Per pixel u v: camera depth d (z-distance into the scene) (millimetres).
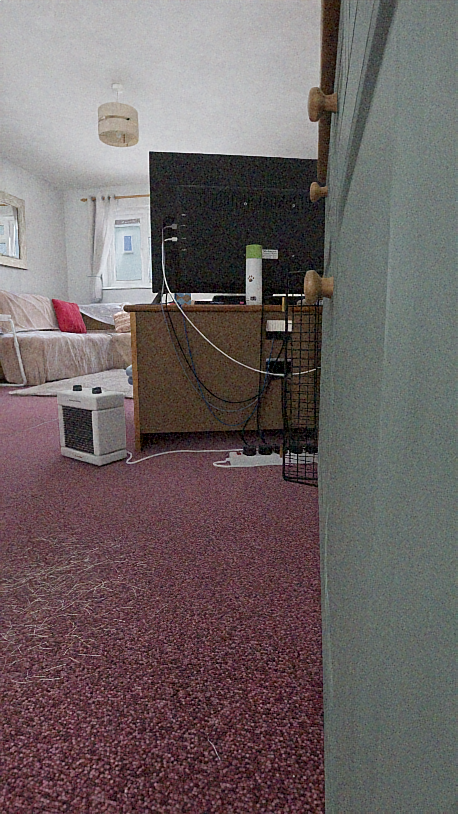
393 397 140
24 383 3459
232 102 3360
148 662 575
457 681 62
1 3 2233
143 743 456
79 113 3499
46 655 585
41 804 389
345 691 228
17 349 3421
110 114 3001
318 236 1737
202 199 1656
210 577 781
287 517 1034
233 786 410
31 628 640
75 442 1549
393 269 139
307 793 402
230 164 1690
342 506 301
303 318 1590
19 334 3796
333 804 268
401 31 127
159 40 2596
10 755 438
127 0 2251
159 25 2459
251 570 804
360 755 170
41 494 1178
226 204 1671
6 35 2499
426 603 81
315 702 510
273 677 550
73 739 459
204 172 1683
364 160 217
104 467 1416
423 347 90
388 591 143
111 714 493
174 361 1557
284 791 405
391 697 107
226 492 1197
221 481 1284
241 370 1593
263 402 1625
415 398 96
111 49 2675
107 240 5374
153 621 660
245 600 713
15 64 2796
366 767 163
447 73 75
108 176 5000
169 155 1655
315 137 3989
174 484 1260
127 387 3223
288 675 553
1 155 4309
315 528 975
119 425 1465
